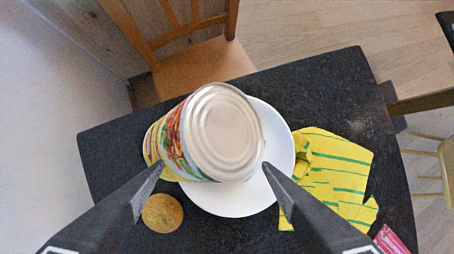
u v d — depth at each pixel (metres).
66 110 0.454
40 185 0.296
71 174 0.400
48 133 0.363
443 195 0.735
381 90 1.197
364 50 1.252
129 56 0.797
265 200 0.298
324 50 1.219
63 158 0.391
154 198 0.294
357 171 0.343
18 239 0.204
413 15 1.385
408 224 0.339
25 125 0.300
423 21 1.391
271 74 0.363
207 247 0.310
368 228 0.322
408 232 0.337
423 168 1.159
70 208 0.354
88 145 0.320
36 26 0.379
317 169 0.320
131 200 0.079
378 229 0.334
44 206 0.286
